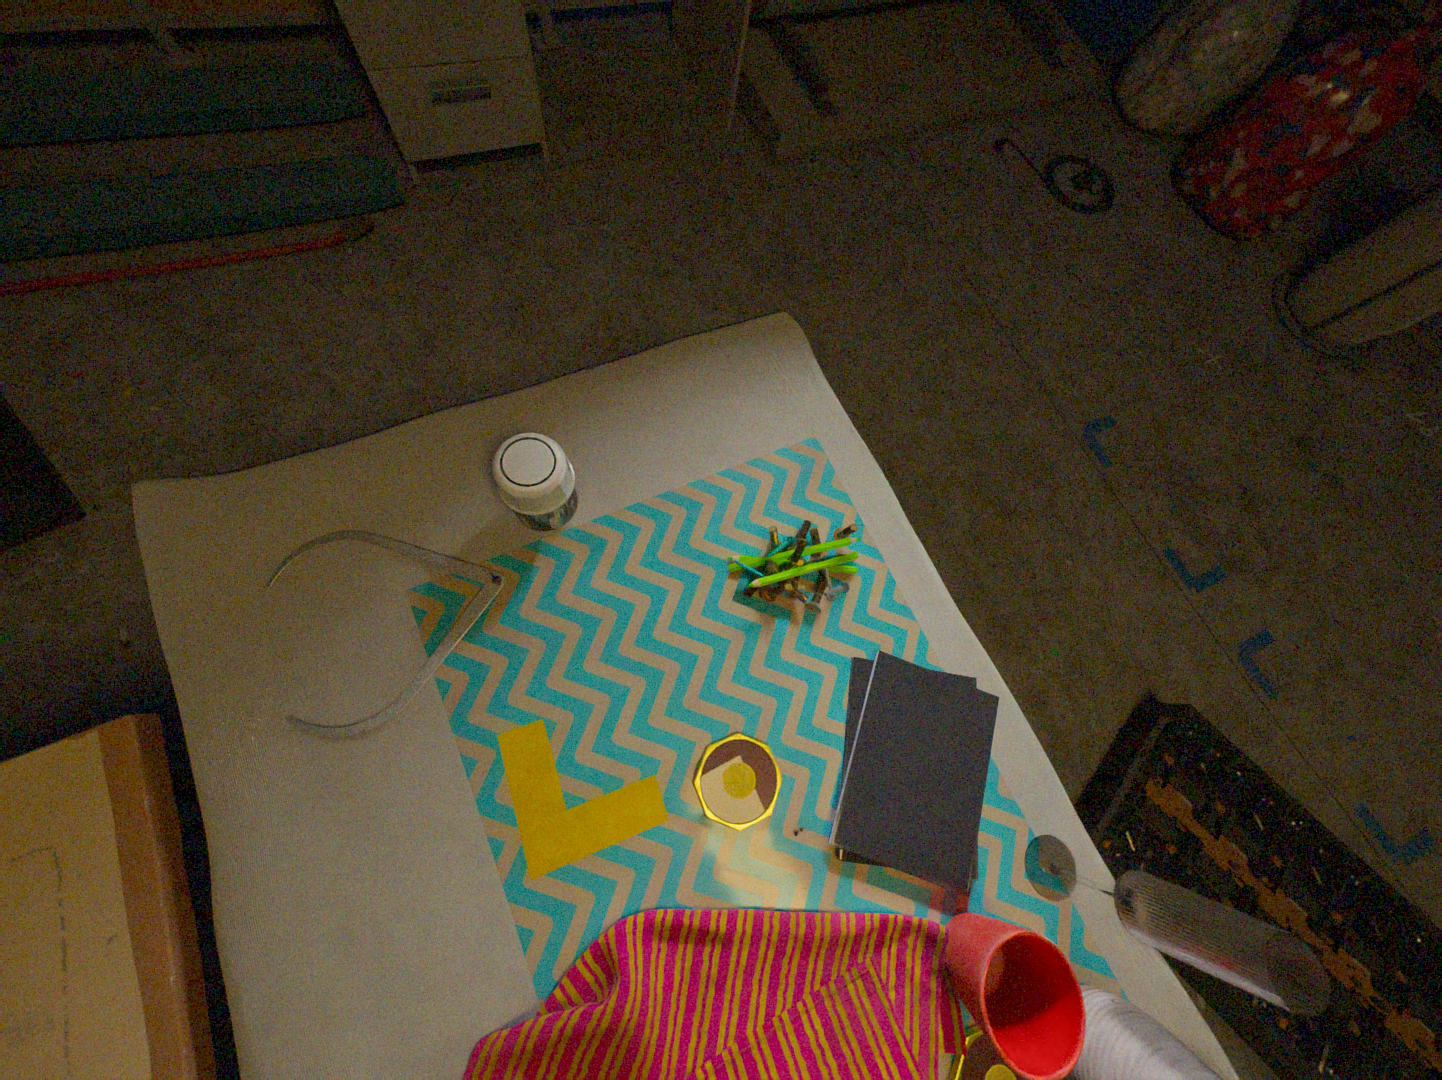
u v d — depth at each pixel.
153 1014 0.492
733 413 0.759
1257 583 1.788
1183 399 2.004
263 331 1.492
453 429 0.679
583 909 0.544
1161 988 0.615
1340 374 2.179
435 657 0.591
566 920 0.539
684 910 0.552
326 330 1.524
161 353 1.427
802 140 2.001
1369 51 1.900
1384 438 2.099
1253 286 2.272
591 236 1.785
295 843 0.523
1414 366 2.257
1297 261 2.366
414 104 1.527
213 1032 1.046
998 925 0.541
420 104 1.533
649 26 2.163
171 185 1.492
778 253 1.898
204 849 1.123
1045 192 2.253
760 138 2.057
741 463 0.737
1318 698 1.684
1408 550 1.936
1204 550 1.797
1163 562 1.754
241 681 0.556
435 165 1.746
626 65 2.071
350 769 0.550
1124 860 1.290
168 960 0.503
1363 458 2.049
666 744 0.607
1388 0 2.306
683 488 0.709
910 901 0.597
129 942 0.503
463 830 0.550
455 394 1.527
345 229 1.583
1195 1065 0.490
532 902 0.539
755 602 0.677
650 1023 0.508
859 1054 0.543
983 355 1.908
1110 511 1.784
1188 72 2.261
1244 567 1.801
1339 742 1.647
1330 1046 1.238
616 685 0.618
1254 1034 1.278
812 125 1.965
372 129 1.771
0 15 1.507
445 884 0.533
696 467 0.723
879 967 0.570
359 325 1.545
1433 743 1.698
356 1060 0.485
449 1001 0.507
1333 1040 1.243
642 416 0.732
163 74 1.597
